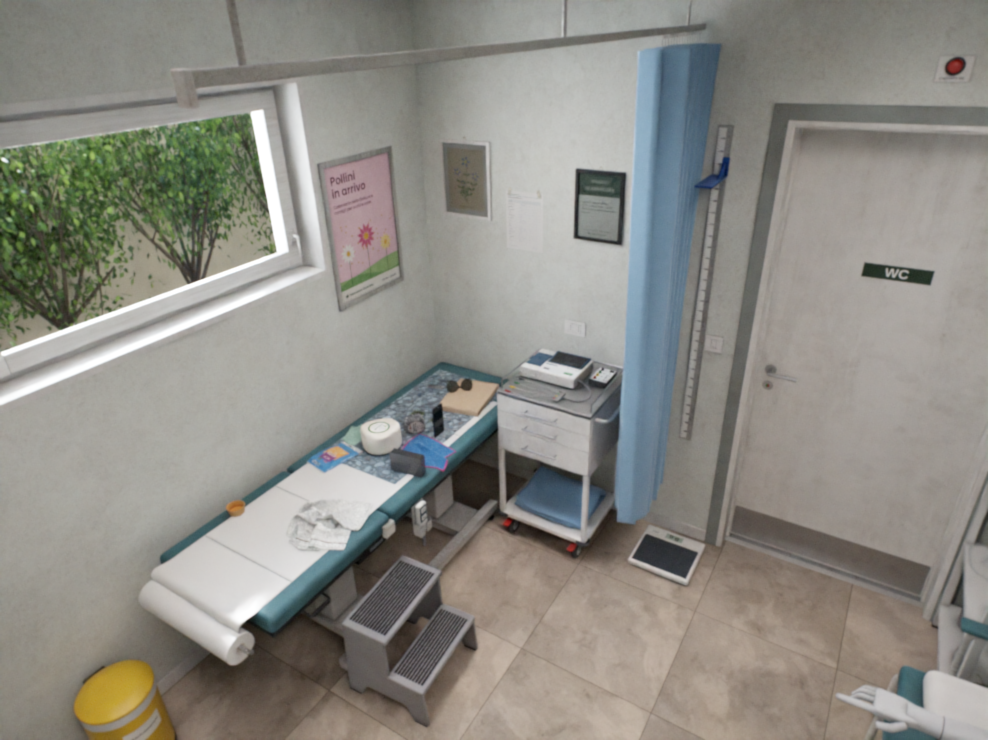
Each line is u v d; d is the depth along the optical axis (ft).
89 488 7.746
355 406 11.496
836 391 9.757
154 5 7.154
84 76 6.730
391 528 9.049
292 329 9.852
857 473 10.098
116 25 6.879
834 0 7.588
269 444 9.983
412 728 8.740
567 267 10.859
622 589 10.716
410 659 8.910
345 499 9.344
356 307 10.942
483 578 11.019
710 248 9.439
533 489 12.006
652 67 7.484
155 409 8.232
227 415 9.192
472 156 10.932
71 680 8.121
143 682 8.037
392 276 11.532
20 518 7.172
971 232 8.120
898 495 9.906
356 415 11.574
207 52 7.771
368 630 8.546
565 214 10.483
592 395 10.390
